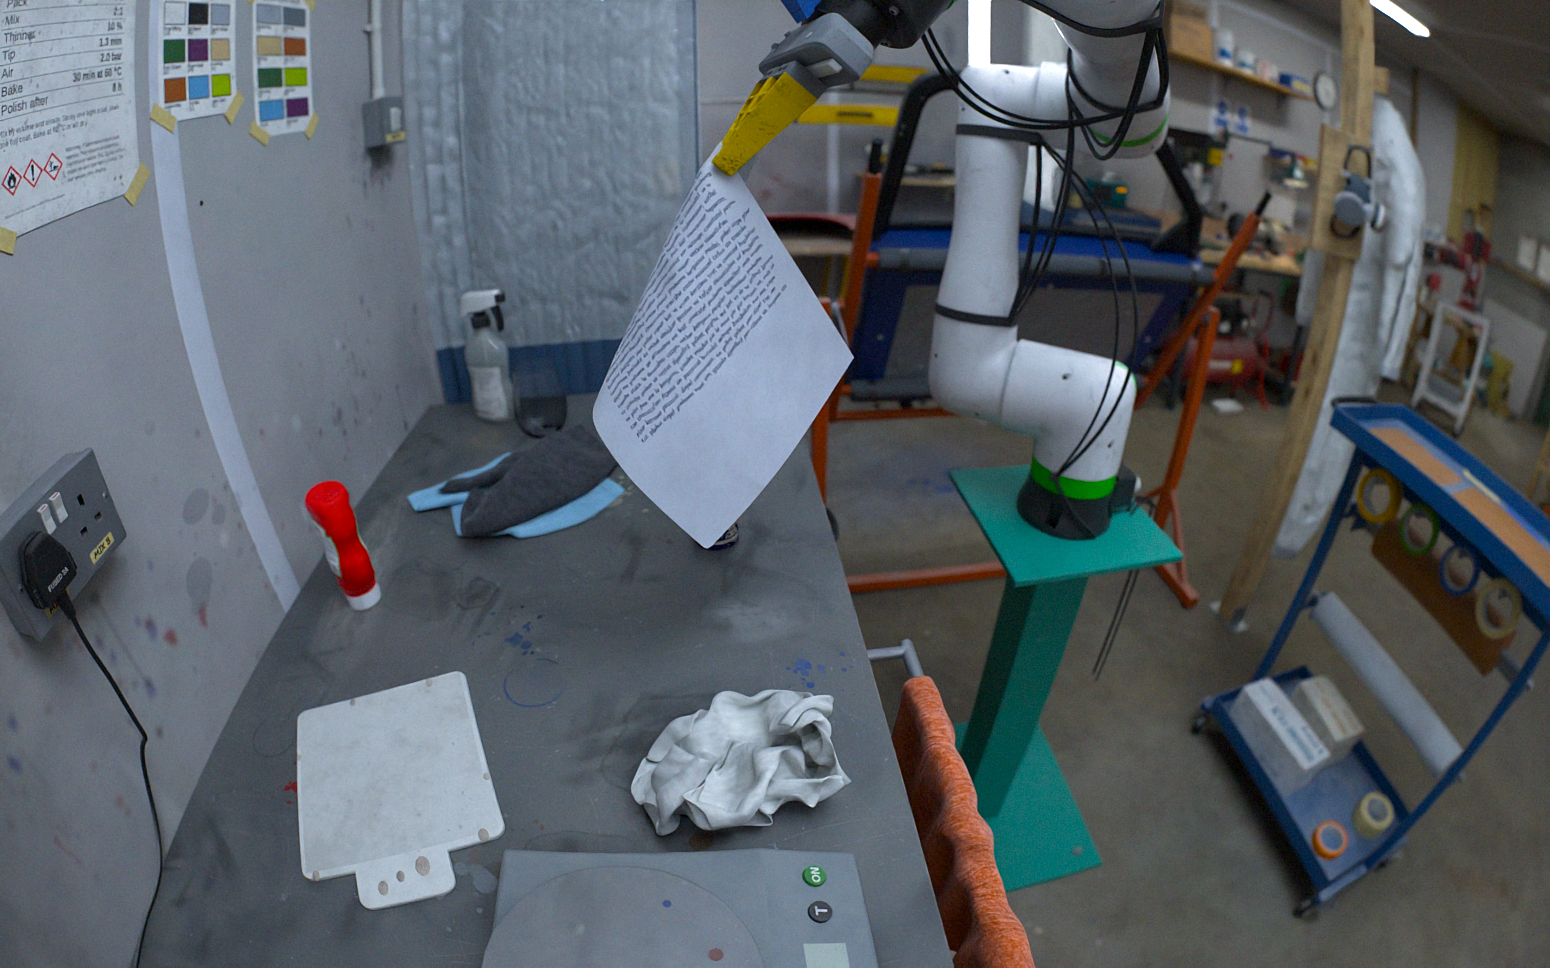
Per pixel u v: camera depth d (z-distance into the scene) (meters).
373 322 0.967
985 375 0.918
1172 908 1.060
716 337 0.490
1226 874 1.097
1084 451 0.845
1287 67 2.975
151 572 0.434
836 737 0.567
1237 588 1.801
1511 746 1.040
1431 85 2.855
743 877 0.402
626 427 0.501
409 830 0.445
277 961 0.304
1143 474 2.708
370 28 0.802
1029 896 1.164
